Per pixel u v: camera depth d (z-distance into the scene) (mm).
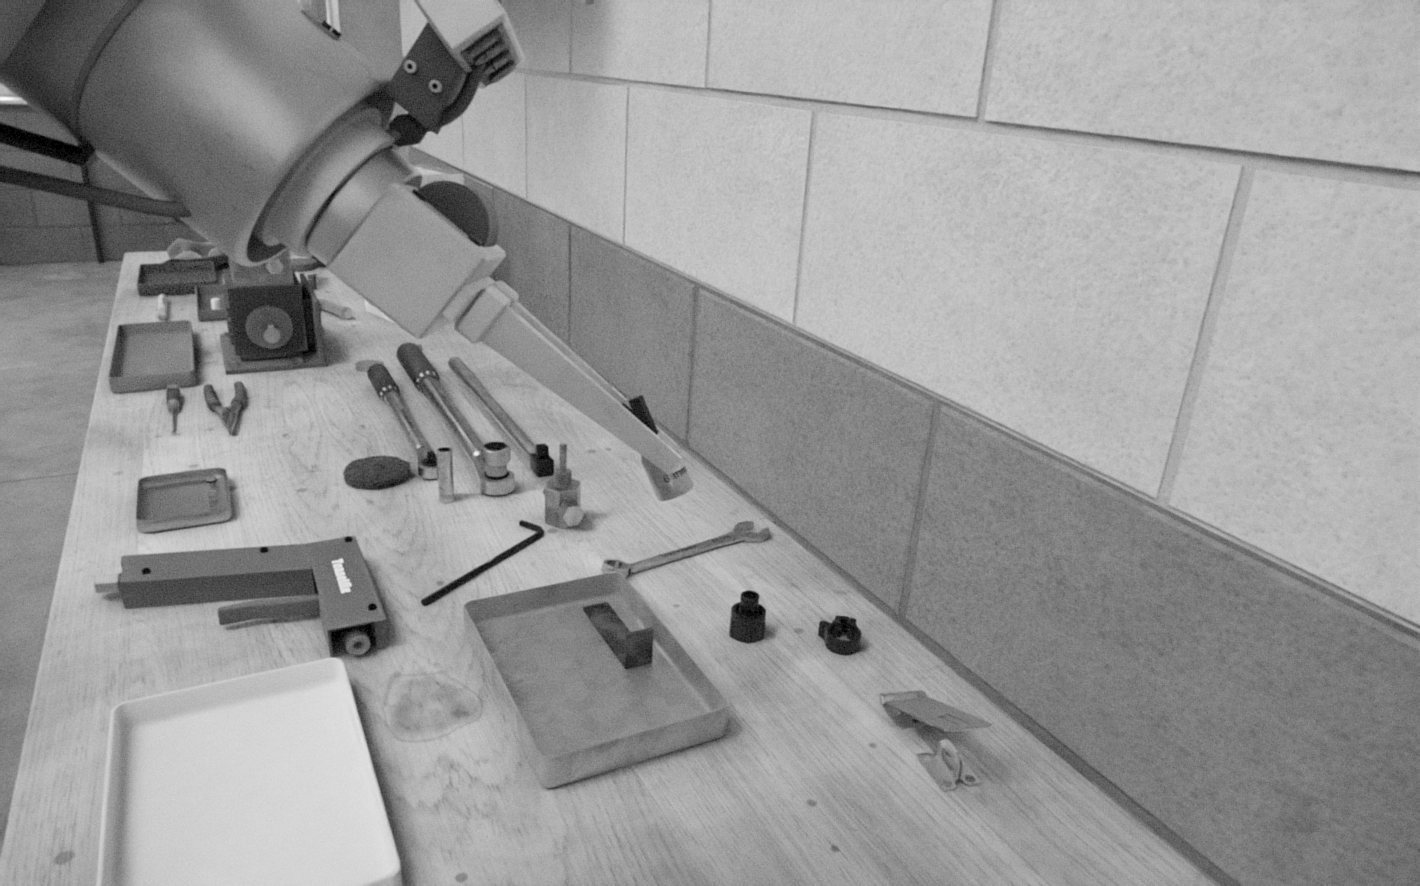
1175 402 599
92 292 5196
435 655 796
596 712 733
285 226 364
